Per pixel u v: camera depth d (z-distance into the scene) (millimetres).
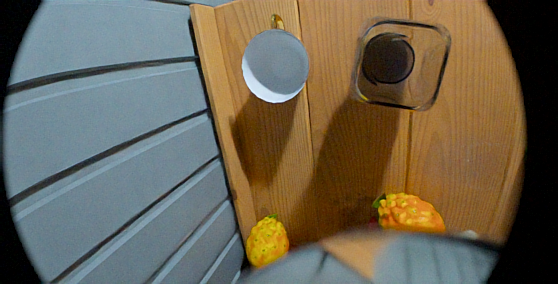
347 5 288
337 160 374
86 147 209
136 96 262
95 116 217
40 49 165
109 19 226
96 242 213
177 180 322
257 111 398
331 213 416
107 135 229
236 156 420
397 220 298
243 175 443
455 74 267
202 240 369
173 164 315
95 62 215
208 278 380
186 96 339
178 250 328
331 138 364
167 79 305
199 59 376
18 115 152
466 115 277
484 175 291
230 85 399
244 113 409
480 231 319
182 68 341
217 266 404
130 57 253
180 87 328
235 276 472
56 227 179
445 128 294
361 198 382
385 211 320
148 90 277
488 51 240
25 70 155
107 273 220
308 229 451
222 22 362
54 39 176
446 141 299
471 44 246
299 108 366
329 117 353
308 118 370
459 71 263
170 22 307
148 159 277
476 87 261
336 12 296
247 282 62
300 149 393
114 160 243
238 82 391
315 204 424
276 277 57
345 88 329
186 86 339
